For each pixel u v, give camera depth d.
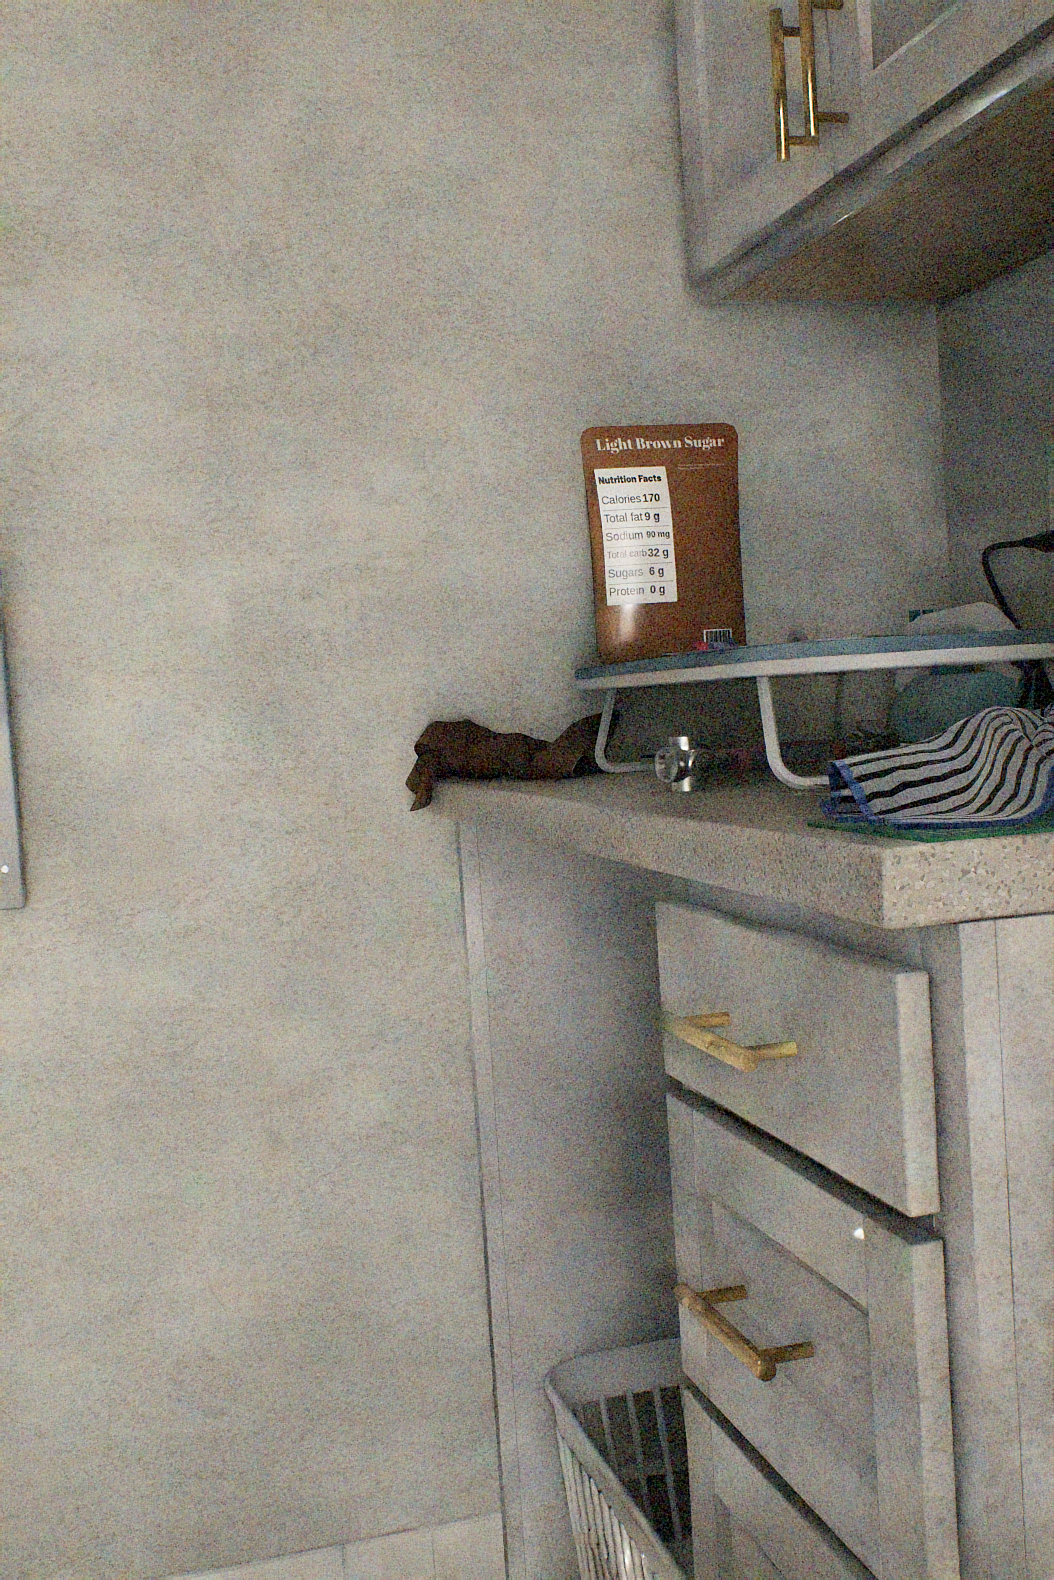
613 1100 1.832
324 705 1.771
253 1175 1.770
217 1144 1.759
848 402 1.917
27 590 1.687
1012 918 0.769
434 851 1.809
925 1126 0.789
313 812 1.772
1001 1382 0.776
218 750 1.744
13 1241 1.708
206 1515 1.771
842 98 1.436
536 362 1.818
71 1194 1.721
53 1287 1.720
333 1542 1.808
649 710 1.867
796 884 0.846
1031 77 1.199
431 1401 1.831
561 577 1.834
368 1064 1.798
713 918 1.013
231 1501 1.777
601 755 1.606
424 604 1.795
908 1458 0.808
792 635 1.482
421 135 1.775
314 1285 1.792
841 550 1.921
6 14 1.661
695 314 1.864
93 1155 1.726
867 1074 0.820
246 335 1.735
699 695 1.882
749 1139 0.991
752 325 1.882
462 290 1.793
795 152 1.533
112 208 1.695
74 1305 1.726
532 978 1.802
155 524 1.718
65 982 1.712
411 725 1.797
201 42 1.712
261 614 1.750
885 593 1.938
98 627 1.707
